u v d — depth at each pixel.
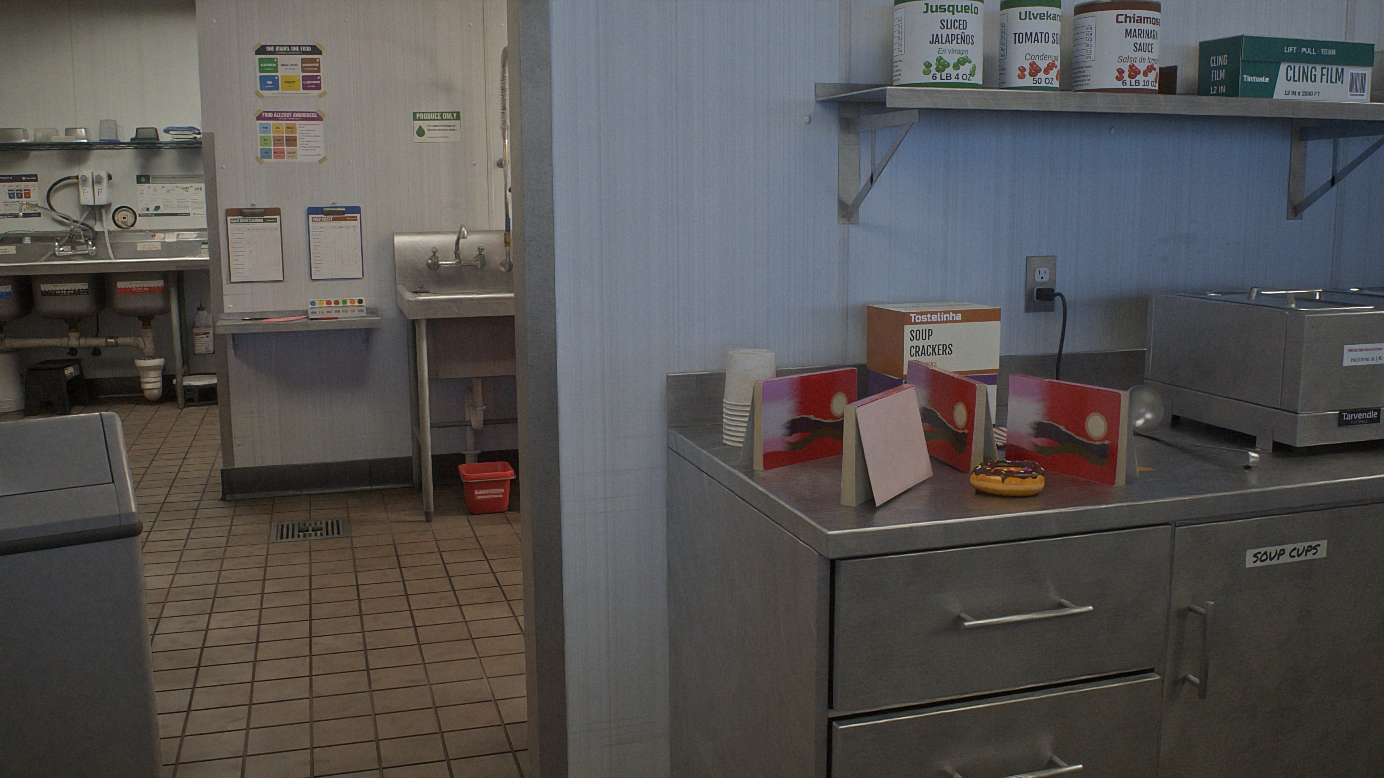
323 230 5.271
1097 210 2.472
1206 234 2.559
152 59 7.776
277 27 5.099
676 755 2.306
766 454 1.888
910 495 1.730
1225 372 2.081
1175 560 1.766
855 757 1.626
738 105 2.218
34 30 7.545
